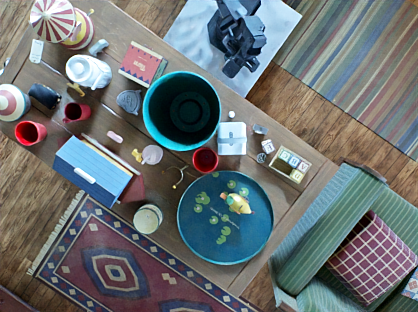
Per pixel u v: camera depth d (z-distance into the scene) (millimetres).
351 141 2255
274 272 1903
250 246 1597
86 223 2443
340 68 2198
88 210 2430
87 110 1528
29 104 1579
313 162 1534
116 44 1526
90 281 2497
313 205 1985
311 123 2257
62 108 1578
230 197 1459
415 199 2275
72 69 1363
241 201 1496
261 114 1522
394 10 2134
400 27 2144
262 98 2258
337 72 2202
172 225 1614
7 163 2430
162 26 2243
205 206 1587
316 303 1638
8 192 2457
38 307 2556
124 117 1565
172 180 1587
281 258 1910
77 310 2538
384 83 2192
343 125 2245
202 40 1641
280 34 1614
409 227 1854
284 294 1700
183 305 2472
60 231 2463
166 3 2223
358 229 1772
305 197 1556
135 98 1490
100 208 2422
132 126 1567
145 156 1495
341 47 2181
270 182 1558
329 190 1914
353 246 1758
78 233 2456
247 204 1507
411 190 2269
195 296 2458
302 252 1700
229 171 1560
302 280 1696
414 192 2269
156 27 2246
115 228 2433
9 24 2307
